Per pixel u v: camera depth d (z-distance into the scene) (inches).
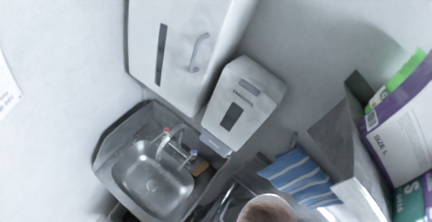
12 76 6.10
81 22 9.47
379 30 5.23
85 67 13.78
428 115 2.53
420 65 2.41
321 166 17.25
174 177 32.63
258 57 13.62
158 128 30.86
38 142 12.84
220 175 32.86
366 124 6.40
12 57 5.22
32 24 5.18
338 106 11.32
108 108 22.01
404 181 4.85
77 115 17.05
